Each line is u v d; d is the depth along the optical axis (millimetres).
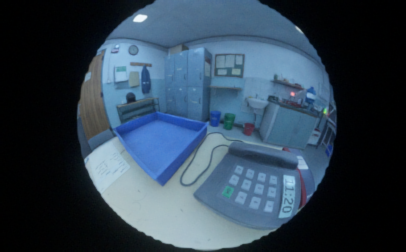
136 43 1063
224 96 1938
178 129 346
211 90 2011
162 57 1943
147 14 383
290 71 1094
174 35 1317
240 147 193
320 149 845
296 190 61
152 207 82
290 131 1101
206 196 102
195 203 107
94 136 712
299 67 934
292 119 1029
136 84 1477
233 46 1404
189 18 796
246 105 1796
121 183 98
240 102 1835
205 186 121
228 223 71
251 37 1158
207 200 95
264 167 138
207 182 128
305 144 985
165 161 187
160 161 184
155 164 172
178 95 1917
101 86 745
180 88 1821
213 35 1393
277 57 1116
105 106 941
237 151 193
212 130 1849
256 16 517
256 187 100
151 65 1716
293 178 86
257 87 1554
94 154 112
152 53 1602
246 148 183
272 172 120
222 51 1542
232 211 74
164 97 2495
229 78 1733
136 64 1333
